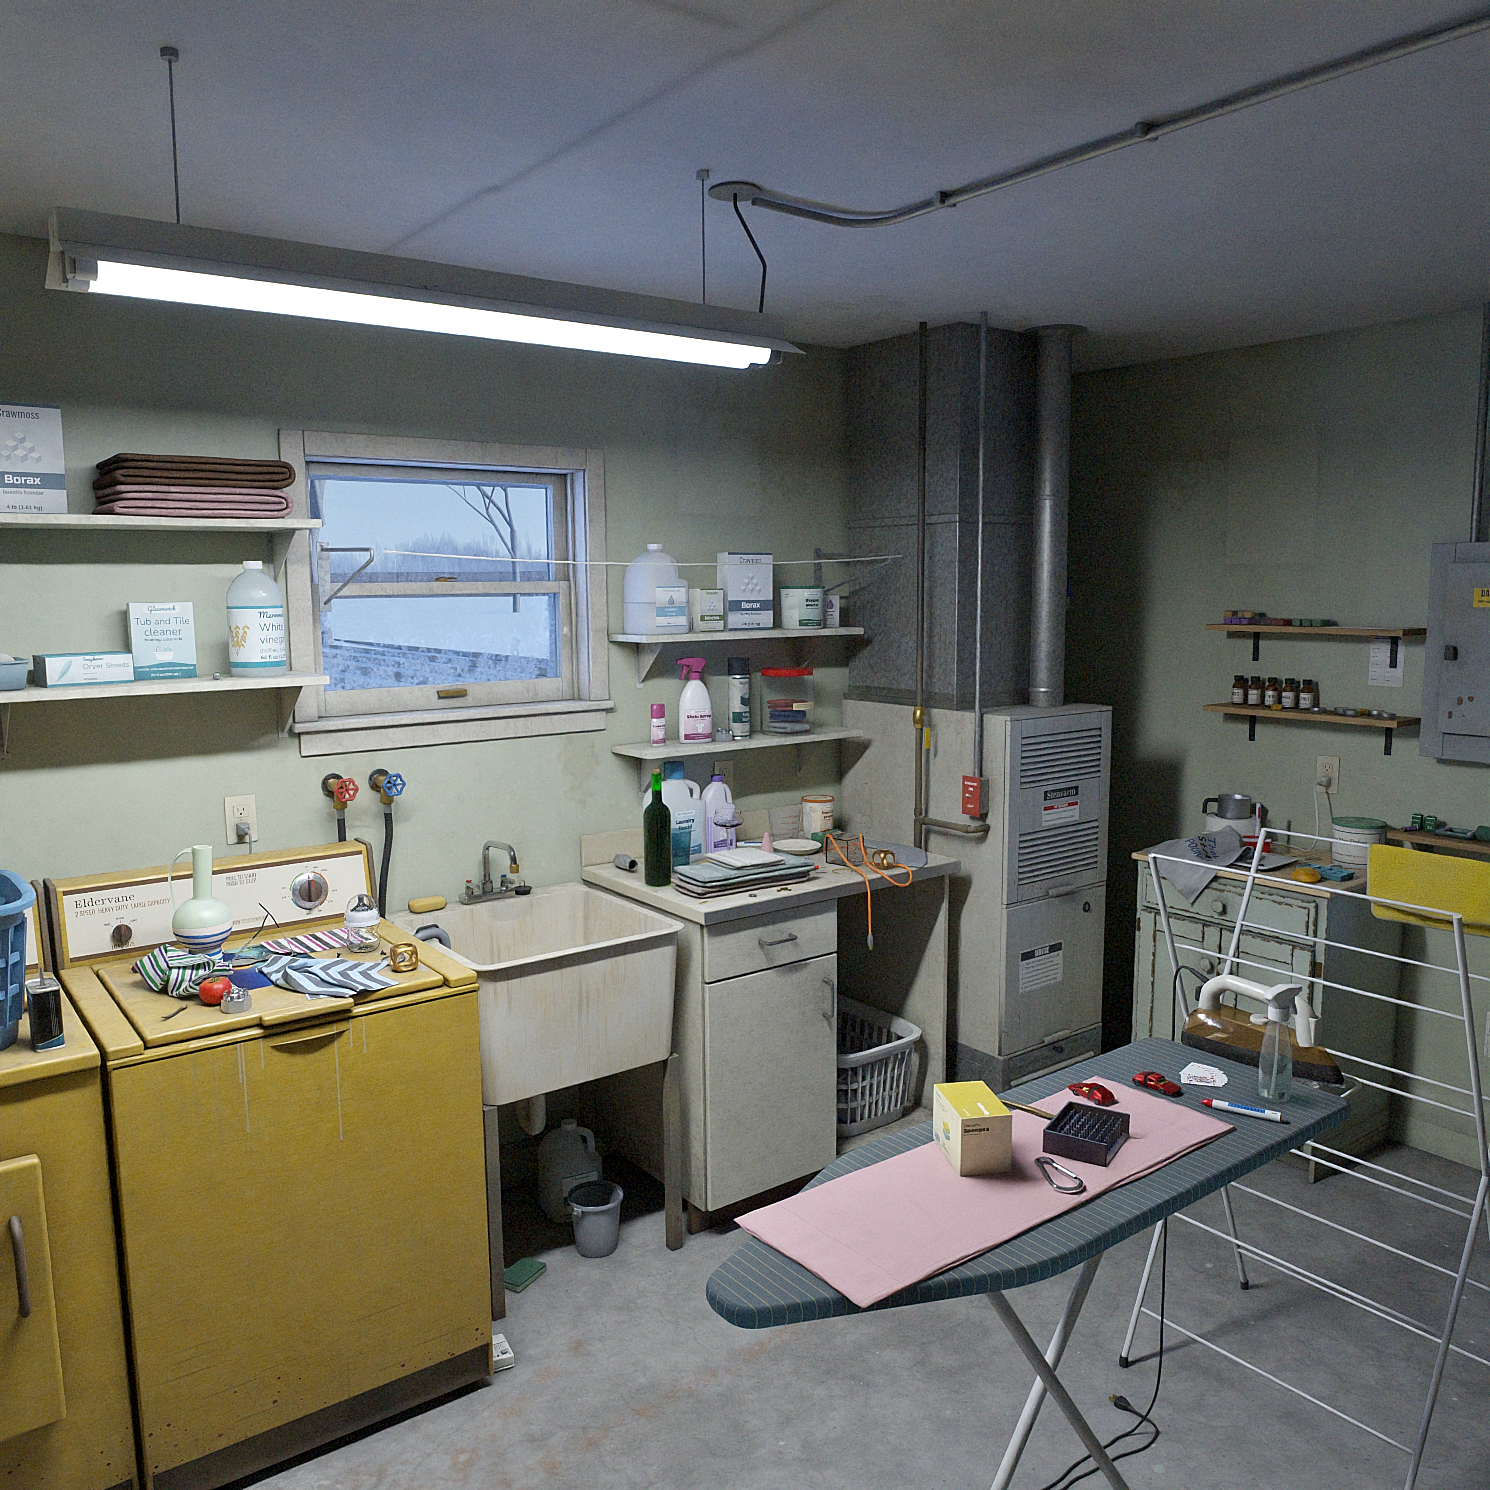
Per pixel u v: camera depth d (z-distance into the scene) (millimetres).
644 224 2525
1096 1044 3867
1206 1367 2644
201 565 2814
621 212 2441
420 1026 2409
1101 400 4324
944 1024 3640
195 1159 2173
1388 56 1664
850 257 2796
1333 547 3705
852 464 3909
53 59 1688
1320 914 3344
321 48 1672
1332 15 1589
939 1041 3651
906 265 2870
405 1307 2450
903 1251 1506
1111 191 2324
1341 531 3681
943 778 3688
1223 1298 2900
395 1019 2376
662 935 2990
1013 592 3741
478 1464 2369
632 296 2104
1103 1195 1646
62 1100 2045
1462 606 3313
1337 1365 2642
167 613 2704
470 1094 2490
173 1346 2181
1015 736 3480
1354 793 3719
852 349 3863
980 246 2708
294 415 2904
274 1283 2282
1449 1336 2205
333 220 2470
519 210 2420
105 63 1705
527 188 2285
